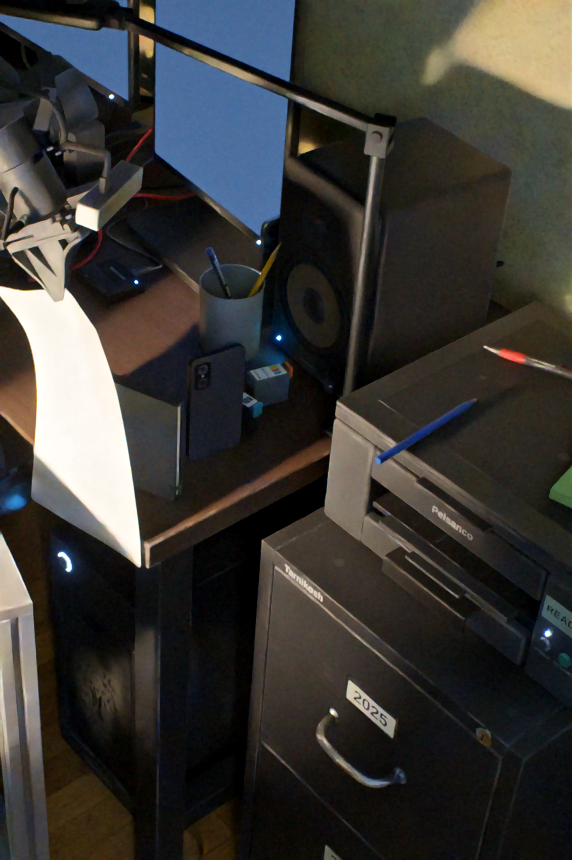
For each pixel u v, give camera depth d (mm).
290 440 1713
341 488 1644
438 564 1548
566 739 1478
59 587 2028
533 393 1607
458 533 1506
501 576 1537
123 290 1923
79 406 1596
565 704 1489
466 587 1523
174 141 2025
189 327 1888
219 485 1647
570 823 1636
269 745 1852
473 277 1756
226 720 2139
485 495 1472
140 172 1422
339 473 1635
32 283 1958
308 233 1704
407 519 1602
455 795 1553
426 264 1690
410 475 1534
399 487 1556
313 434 1723
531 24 1794
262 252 1807
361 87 2079
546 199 1885
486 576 1536
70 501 1661
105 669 2022
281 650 1730
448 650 1541
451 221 1672
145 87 2510
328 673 1664
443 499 1490
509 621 1501
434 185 1652
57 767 2241
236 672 2084
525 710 1480
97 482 1606
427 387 1610
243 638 2046
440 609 1532
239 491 1640
